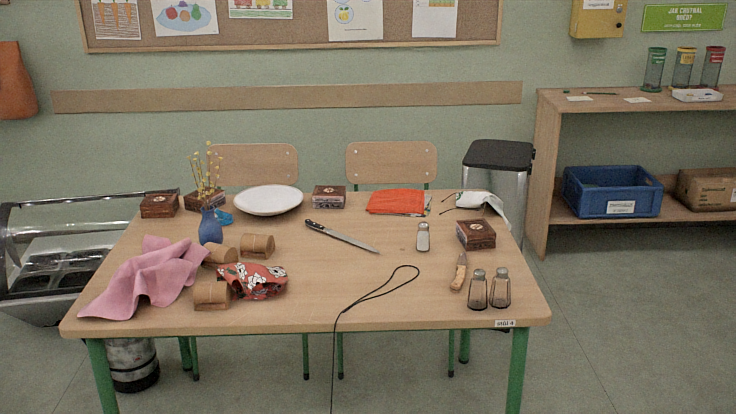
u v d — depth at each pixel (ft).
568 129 10.733
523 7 9.880
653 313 9.087
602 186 11.043
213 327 4.980
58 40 9.928
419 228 5.939
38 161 10.755
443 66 10.237
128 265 5.437
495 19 9.915
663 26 10.034
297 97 10.374
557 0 9.848
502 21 9.962
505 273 5.029
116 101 10.332
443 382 7.816
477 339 8.596
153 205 6.730
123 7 9.709
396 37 9.996
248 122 10.553
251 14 9.792
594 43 10.139
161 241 5.619
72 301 8.523
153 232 6.487
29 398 7.670
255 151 8.072
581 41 10.121
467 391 7.662
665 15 9.964
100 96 10.292
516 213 7.934
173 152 10.743
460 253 5.984
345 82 10.310
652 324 8.846
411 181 8.146
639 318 8.981
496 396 7.575
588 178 10.973
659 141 10.861
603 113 10.629
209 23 9.833
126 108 10.385
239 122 10.550
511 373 5.443
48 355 8.424
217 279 5.497
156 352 7.886
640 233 11.351
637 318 8.982
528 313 5.070
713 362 8.082
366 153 8.077
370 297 5.295
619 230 11.470
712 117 10.703
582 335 8.641
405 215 6.736
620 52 10.208
